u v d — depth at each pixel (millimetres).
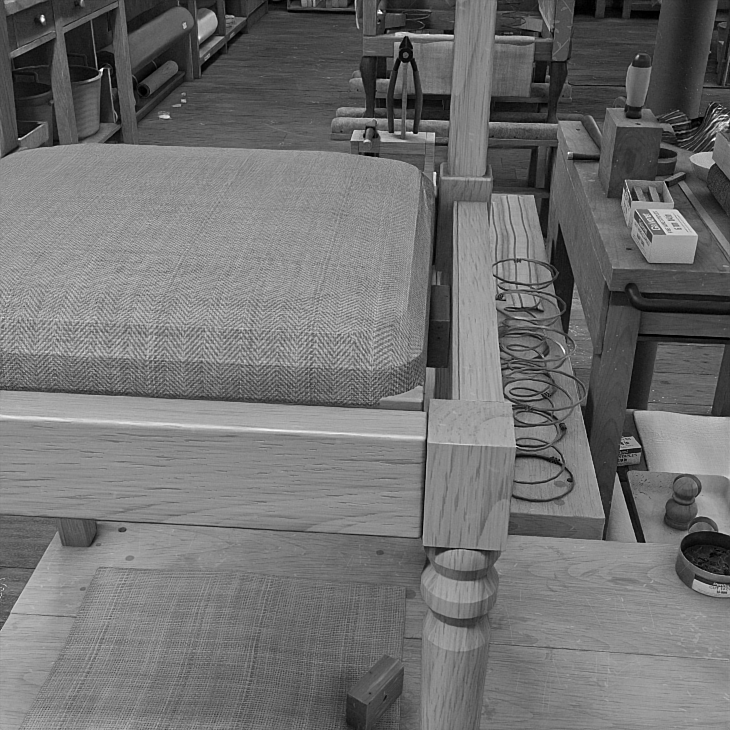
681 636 988
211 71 6461
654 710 904
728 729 886
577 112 5609
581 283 1639
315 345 519
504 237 1973
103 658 950
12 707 898
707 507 1953
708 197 1640
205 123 5297
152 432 506
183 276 555
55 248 584
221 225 621
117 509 531
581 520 1163
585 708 904
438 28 3886
